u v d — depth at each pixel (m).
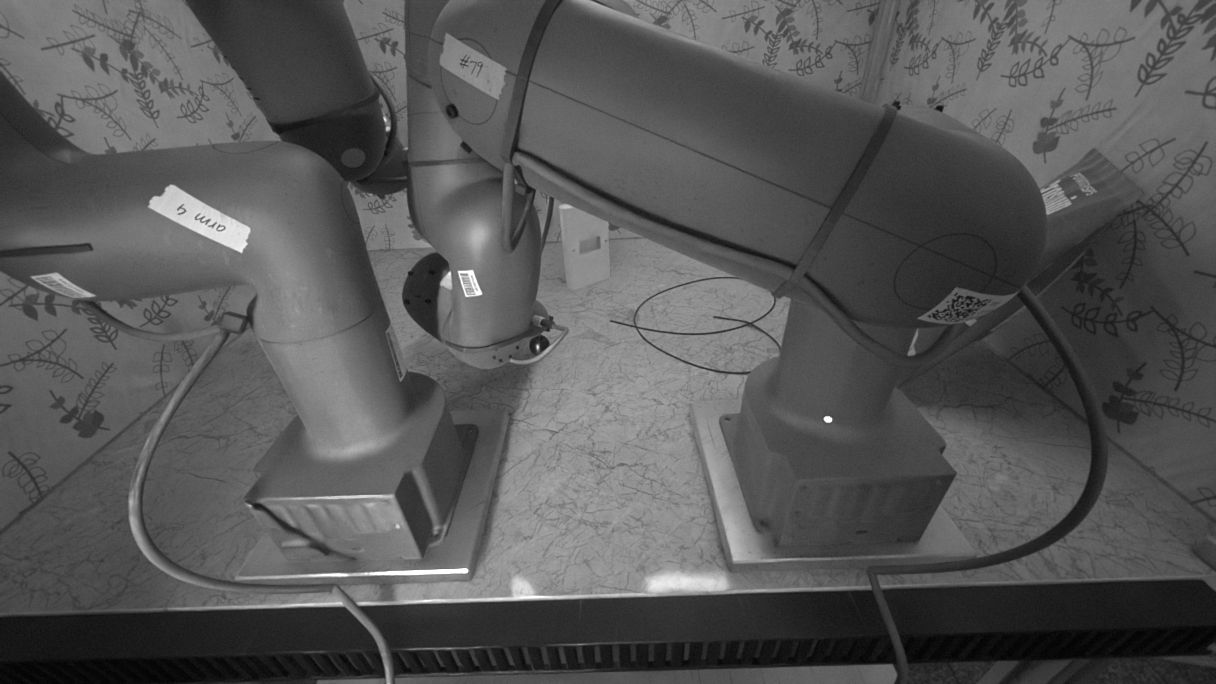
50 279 0.233
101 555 0.375
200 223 0.236
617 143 0.177
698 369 0.545
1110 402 0.420
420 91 0.301
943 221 0.157
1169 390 0.376
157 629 0.327
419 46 0.286
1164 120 0.371
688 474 0.415
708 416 0.456
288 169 0.250
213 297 0.621
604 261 0.744
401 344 0.623
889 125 0.154
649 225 0.183
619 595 0.330
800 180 0.163
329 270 0.271
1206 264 0.349
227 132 0.657
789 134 0.160
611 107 0.172
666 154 0.173
